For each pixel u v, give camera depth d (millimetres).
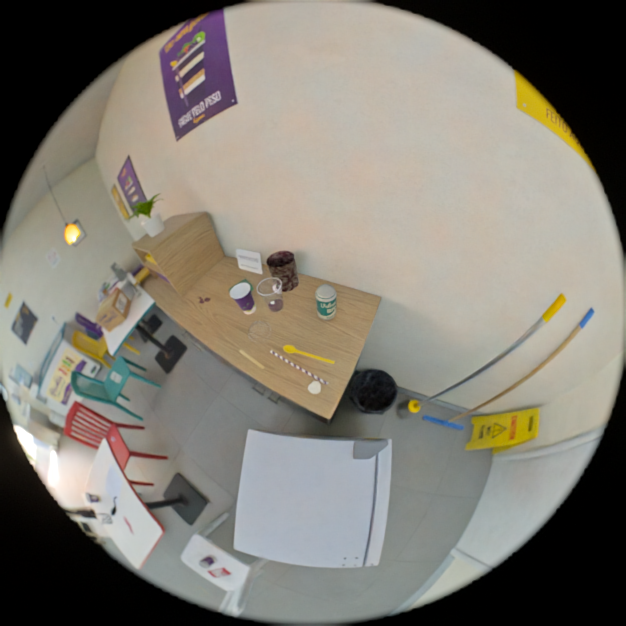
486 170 199
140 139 458
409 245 467
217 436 1141
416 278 535
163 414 1234
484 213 274
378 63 116
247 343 590
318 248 653
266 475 392
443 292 510
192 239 738
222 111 319
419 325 677
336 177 418
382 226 469
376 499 314
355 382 1052
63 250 882
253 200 605
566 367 245
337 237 577
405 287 585
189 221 684
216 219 786
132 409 1226
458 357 674
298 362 532
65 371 886
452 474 731
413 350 815
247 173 515
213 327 647
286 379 501
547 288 237
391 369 1063
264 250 806
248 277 815
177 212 892
